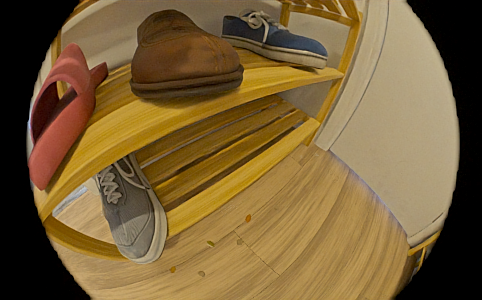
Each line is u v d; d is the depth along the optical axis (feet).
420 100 0.400
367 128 1.143
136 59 0.207
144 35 0.249
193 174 0.849
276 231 1.002
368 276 0.455
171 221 0.617
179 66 0.174
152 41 0.206
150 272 0.564
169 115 0.214
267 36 0.557
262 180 1.351
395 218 0.903
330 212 1.125
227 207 1.124
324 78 0.619
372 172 1.226
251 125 1.251
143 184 0.637
